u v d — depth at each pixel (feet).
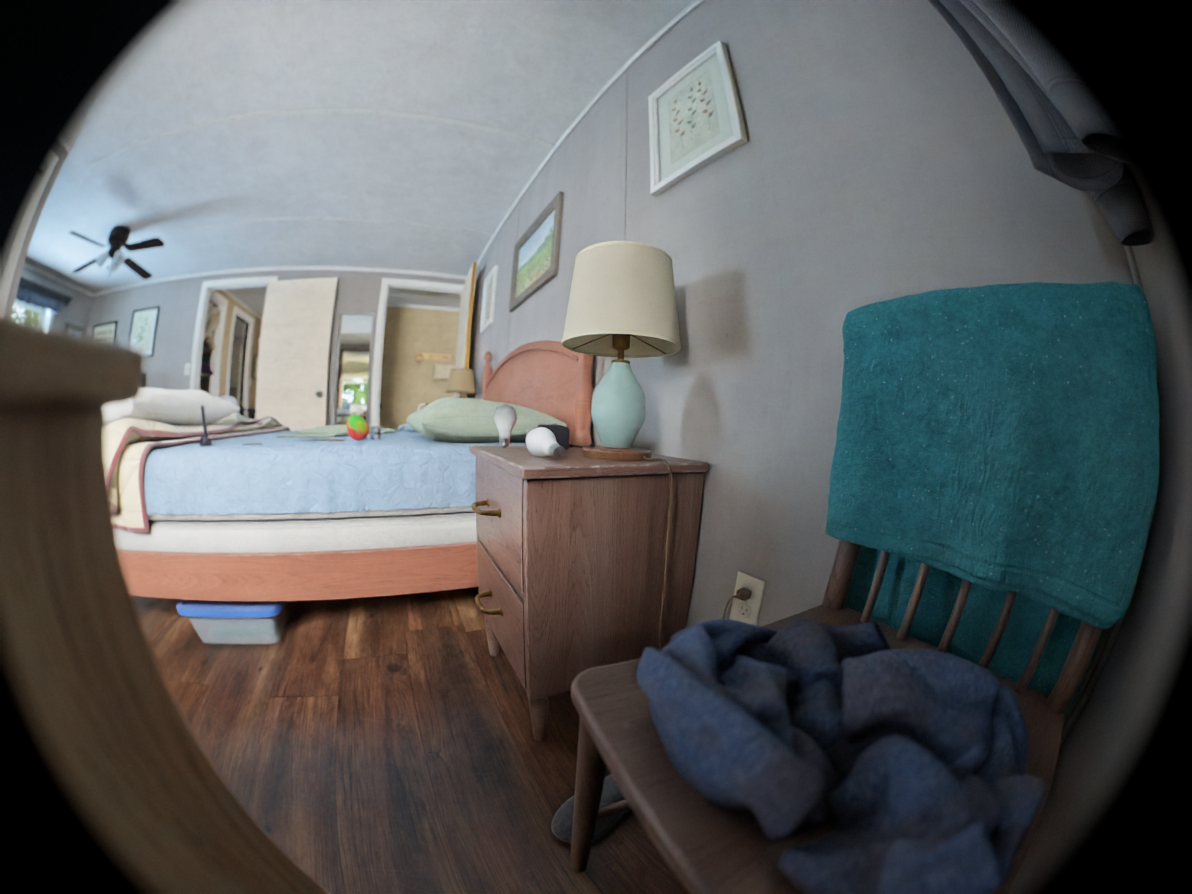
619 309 2.074
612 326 2.082
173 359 6.547
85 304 3.345
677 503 2.419
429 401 15.001
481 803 1.575
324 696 2.172
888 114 0.989
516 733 2.245
